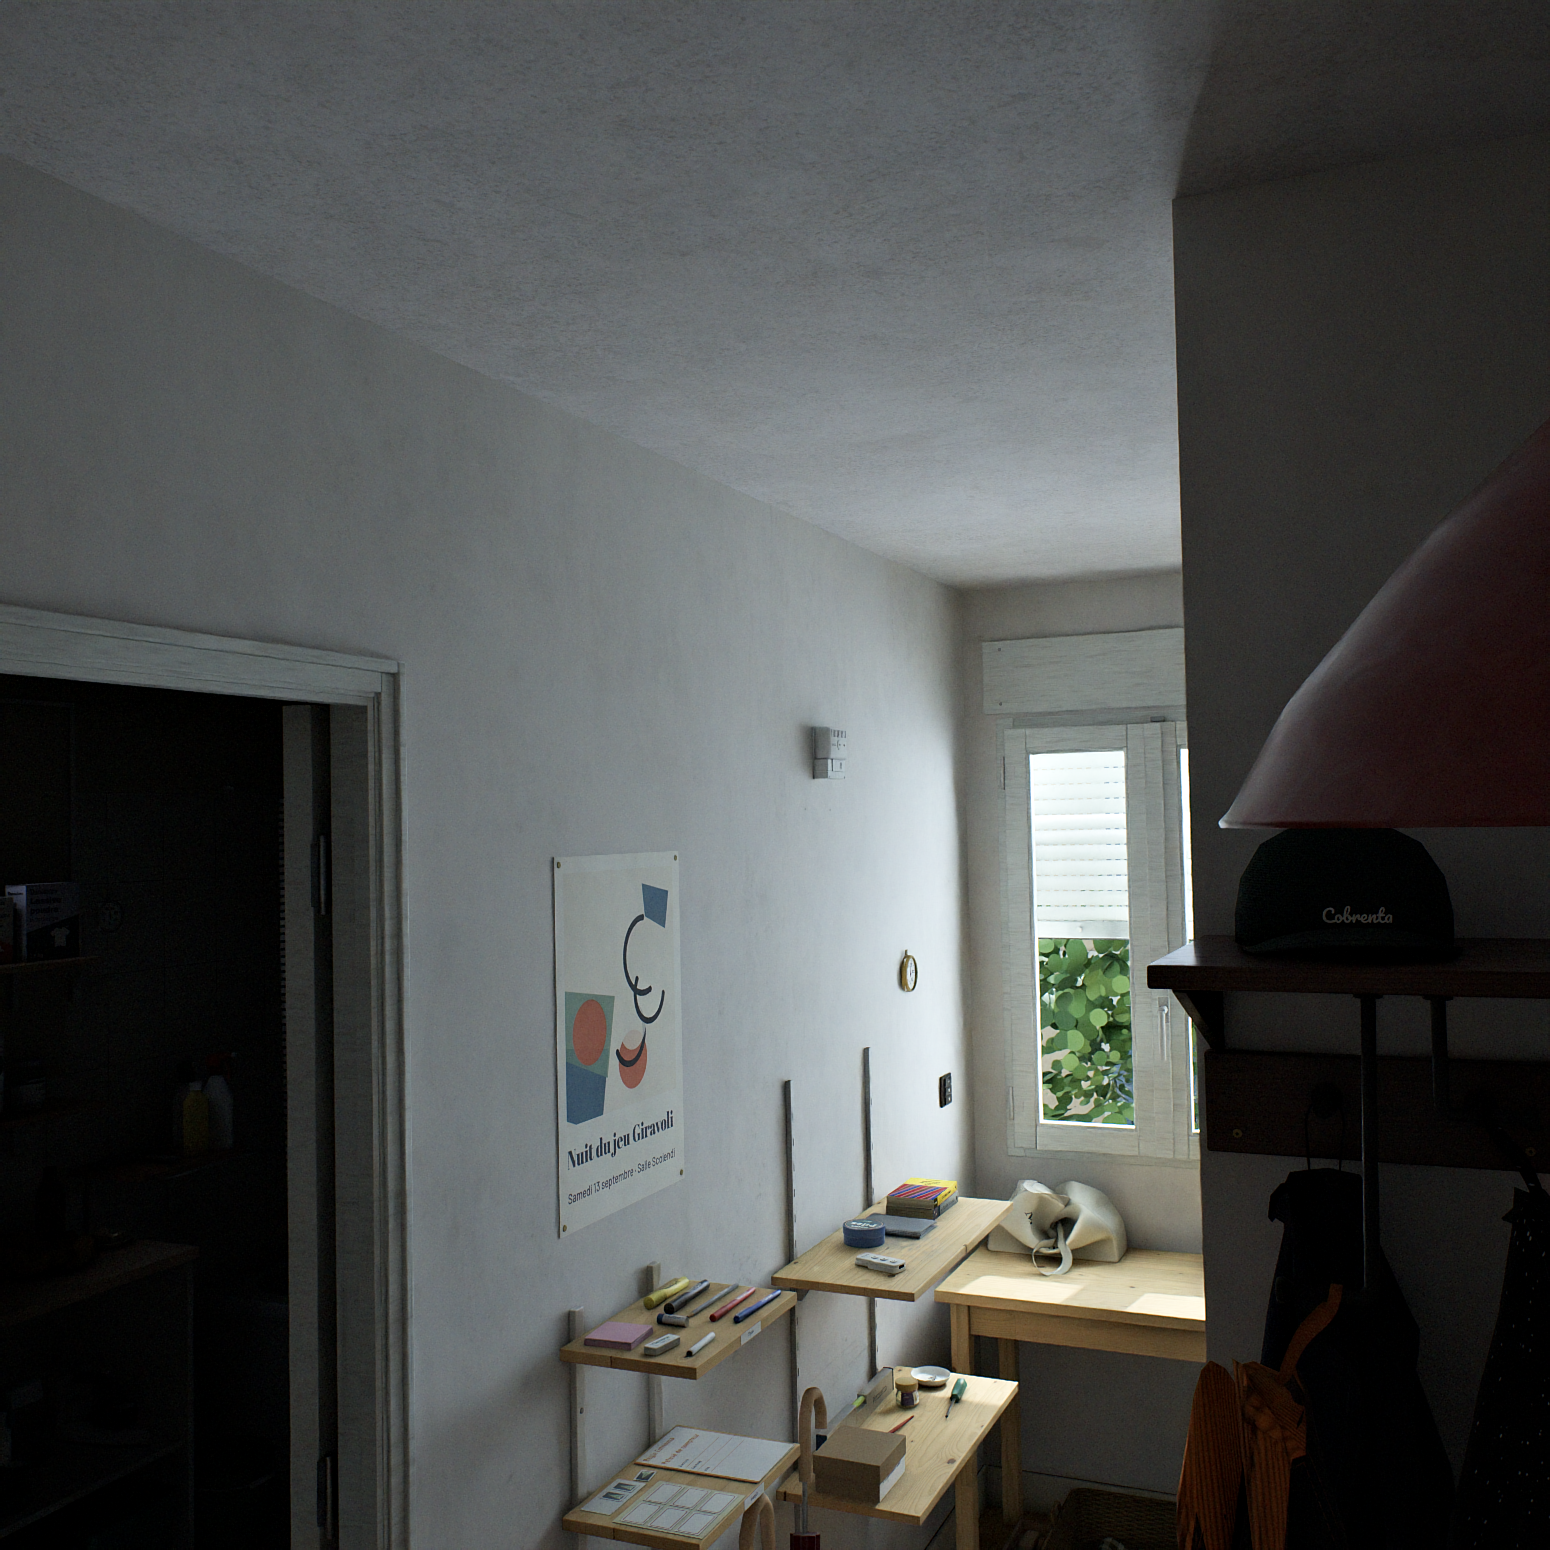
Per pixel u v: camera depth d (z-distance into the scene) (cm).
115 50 122.9
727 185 150.9
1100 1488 401.3
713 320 191.0
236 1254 454.8
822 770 317.2
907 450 259.9
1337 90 134.0
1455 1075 142.5
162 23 118.9
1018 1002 409.2
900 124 138.5
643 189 151.4
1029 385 222.6
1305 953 131.1
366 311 185.1
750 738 289.7
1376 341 148.5
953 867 407.9
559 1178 222.4
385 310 184.9
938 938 393.7
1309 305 151.1
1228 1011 152.9
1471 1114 114.6
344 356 184.3
